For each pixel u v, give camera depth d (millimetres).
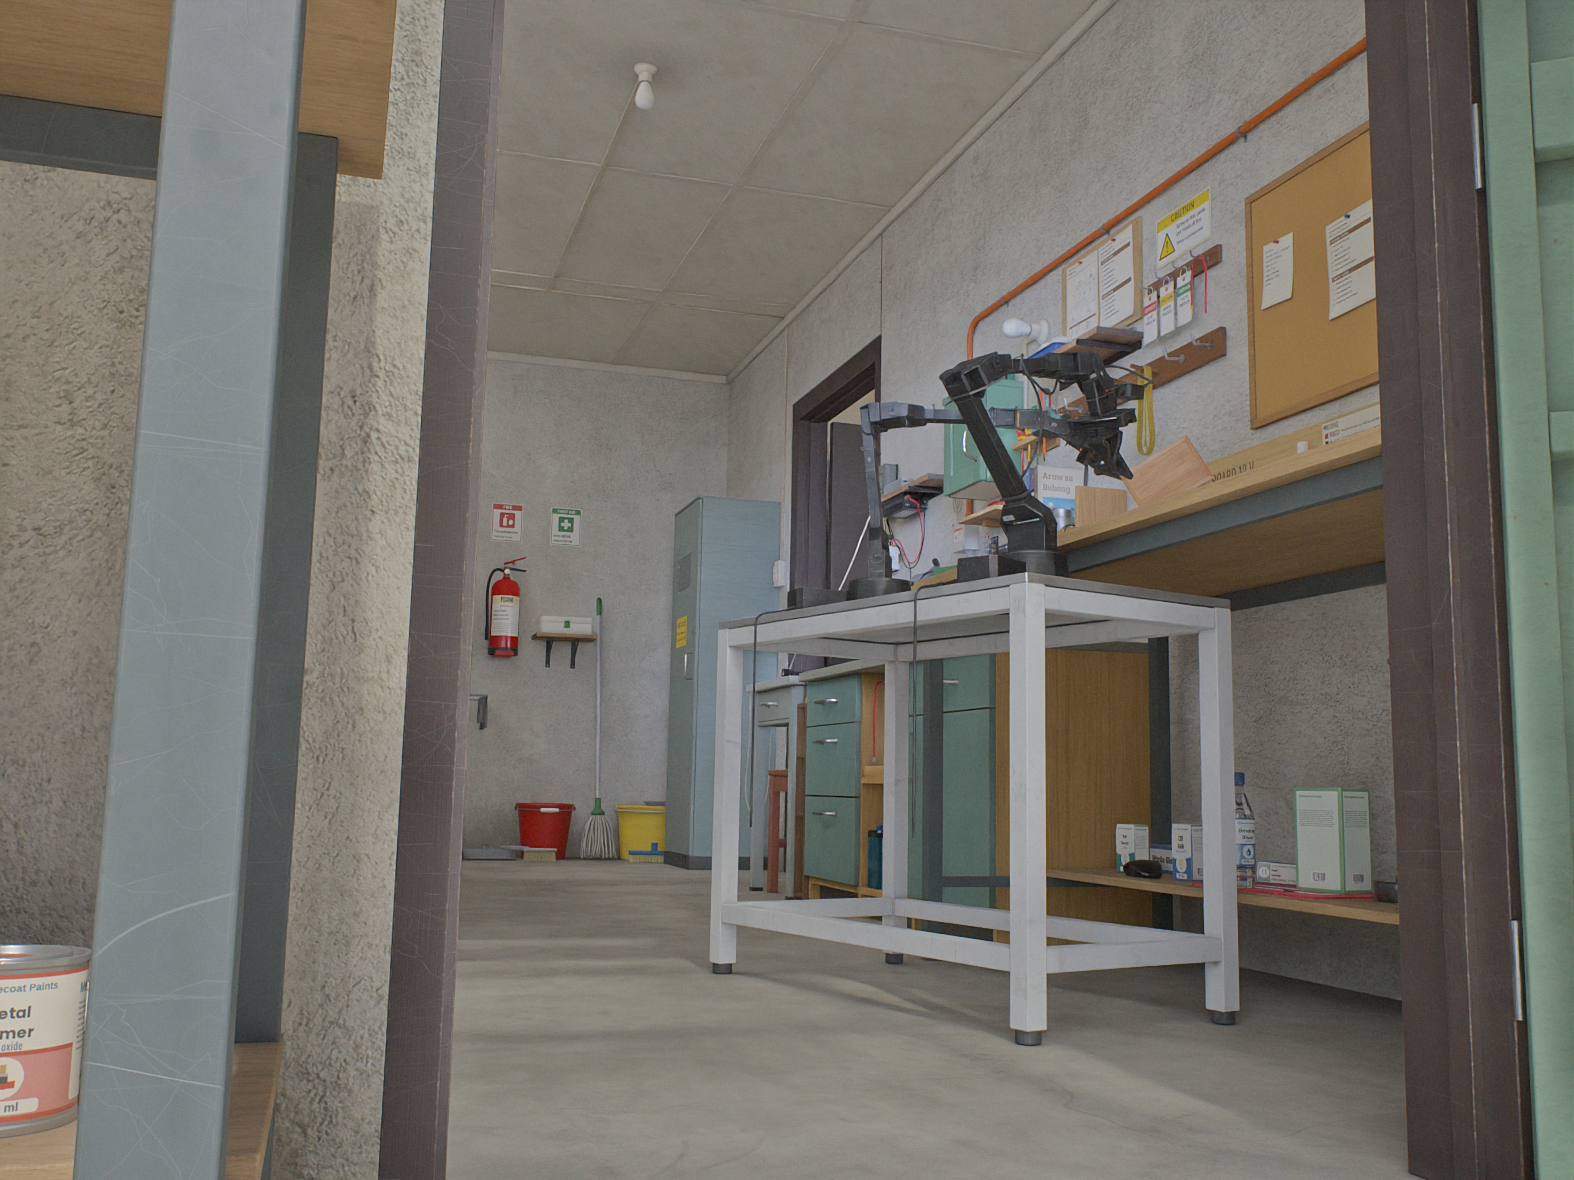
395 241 1120
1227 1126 1639
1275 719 3113
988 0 4059
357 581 1079
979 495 4510
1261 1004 2615
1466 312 1445
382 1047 1043
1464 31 1471
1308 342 3065
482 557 7334
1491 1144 1351
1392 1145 1566
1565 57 1415
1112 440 2743
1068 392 4107
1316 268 3055
